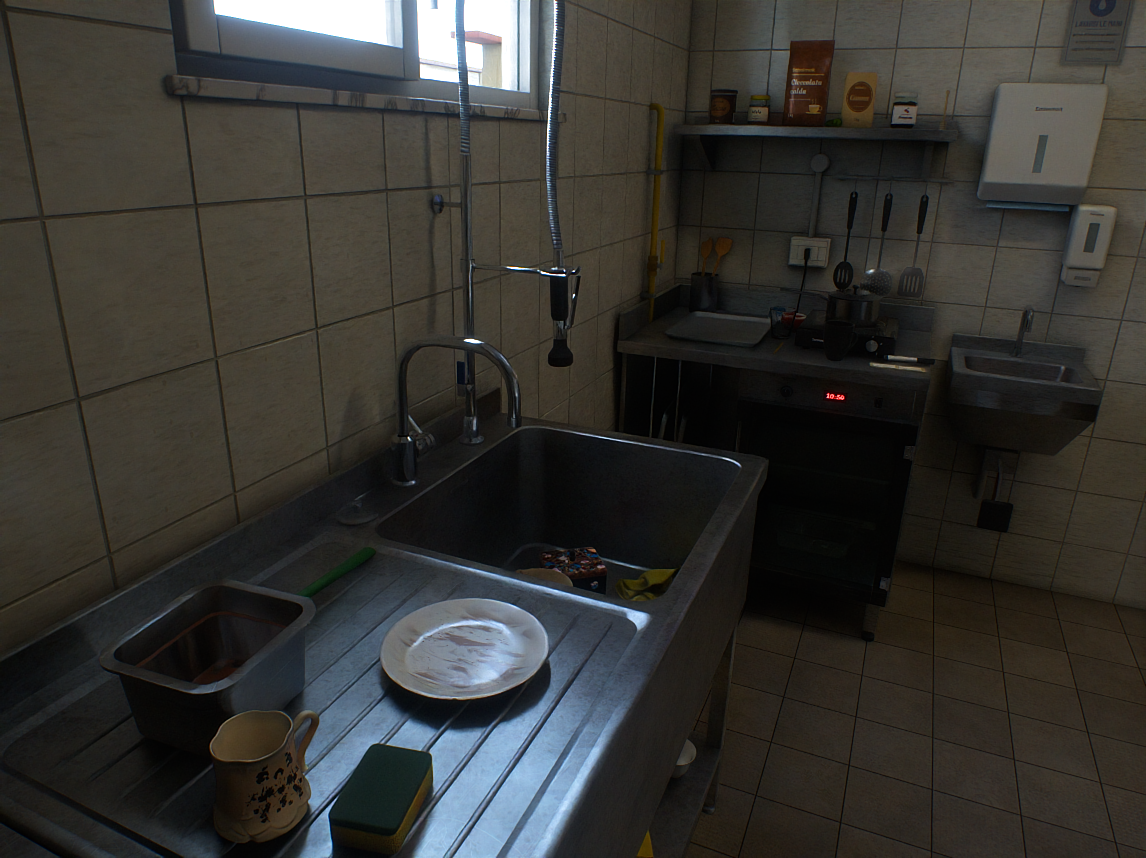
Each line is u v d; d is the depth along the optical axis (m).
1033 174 2.321
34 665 0.842
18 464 0.823
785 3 2.566
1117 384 2.514
